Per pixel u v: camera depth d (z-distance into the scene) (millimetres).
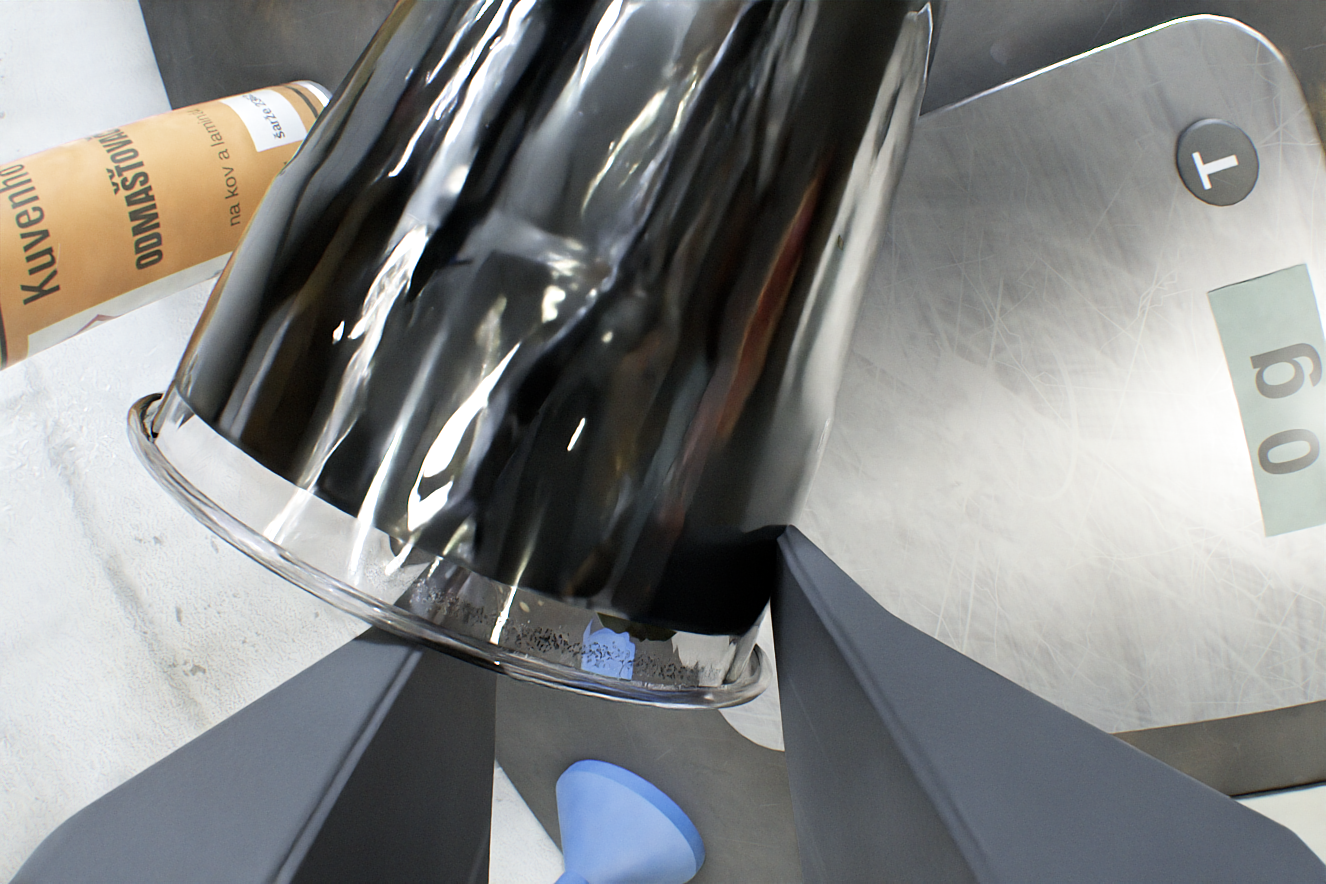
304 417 78
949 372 195
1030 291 177
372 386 77
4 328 196
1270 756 200
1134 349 169
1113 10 157
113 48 351
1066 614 202
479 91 82
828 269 97
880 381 206
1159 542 182
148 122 241
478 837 85
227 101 267
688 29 84
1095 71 150
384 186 82
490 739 95
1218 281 153
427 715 73
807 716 86
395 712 65
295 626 380
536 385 79
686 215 84
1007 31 172
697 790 345
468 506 78
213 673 341
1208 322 157
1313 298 142
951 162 175
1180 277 158
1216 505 170
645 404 83
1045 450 190
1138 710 200
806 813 87
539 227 80
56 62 323
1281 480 159
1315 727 188
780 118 89
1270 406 155
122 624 313
